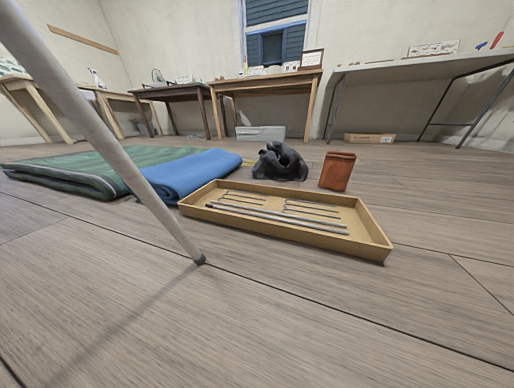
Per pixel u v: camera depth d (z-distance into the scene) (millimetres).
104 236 326
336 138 2143
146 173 425
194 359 155
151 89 1989
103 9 2288
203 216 368
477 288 219
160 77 2352
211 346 164
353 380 142
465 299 206
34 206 448
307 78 1420
